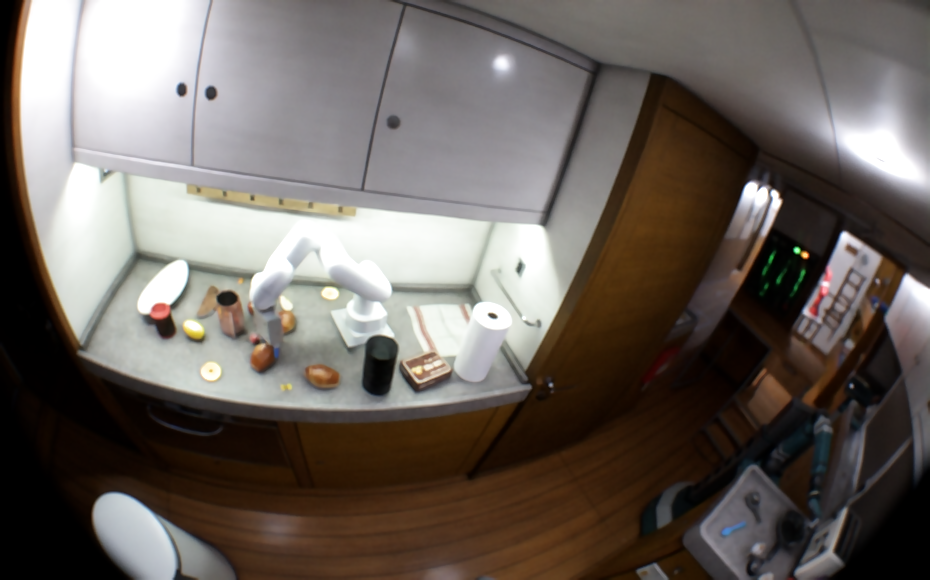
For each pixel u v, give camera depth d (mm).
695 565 368
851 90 216
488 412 1062
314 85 713
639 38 546
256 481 819
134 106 505
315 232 854
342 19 677
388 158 859
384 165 862
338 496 1013
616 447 1676
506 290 1326
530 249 1220
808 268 1944
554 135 1031
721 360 2568
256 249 1112
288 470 841
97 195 571
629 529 1036
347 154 812
